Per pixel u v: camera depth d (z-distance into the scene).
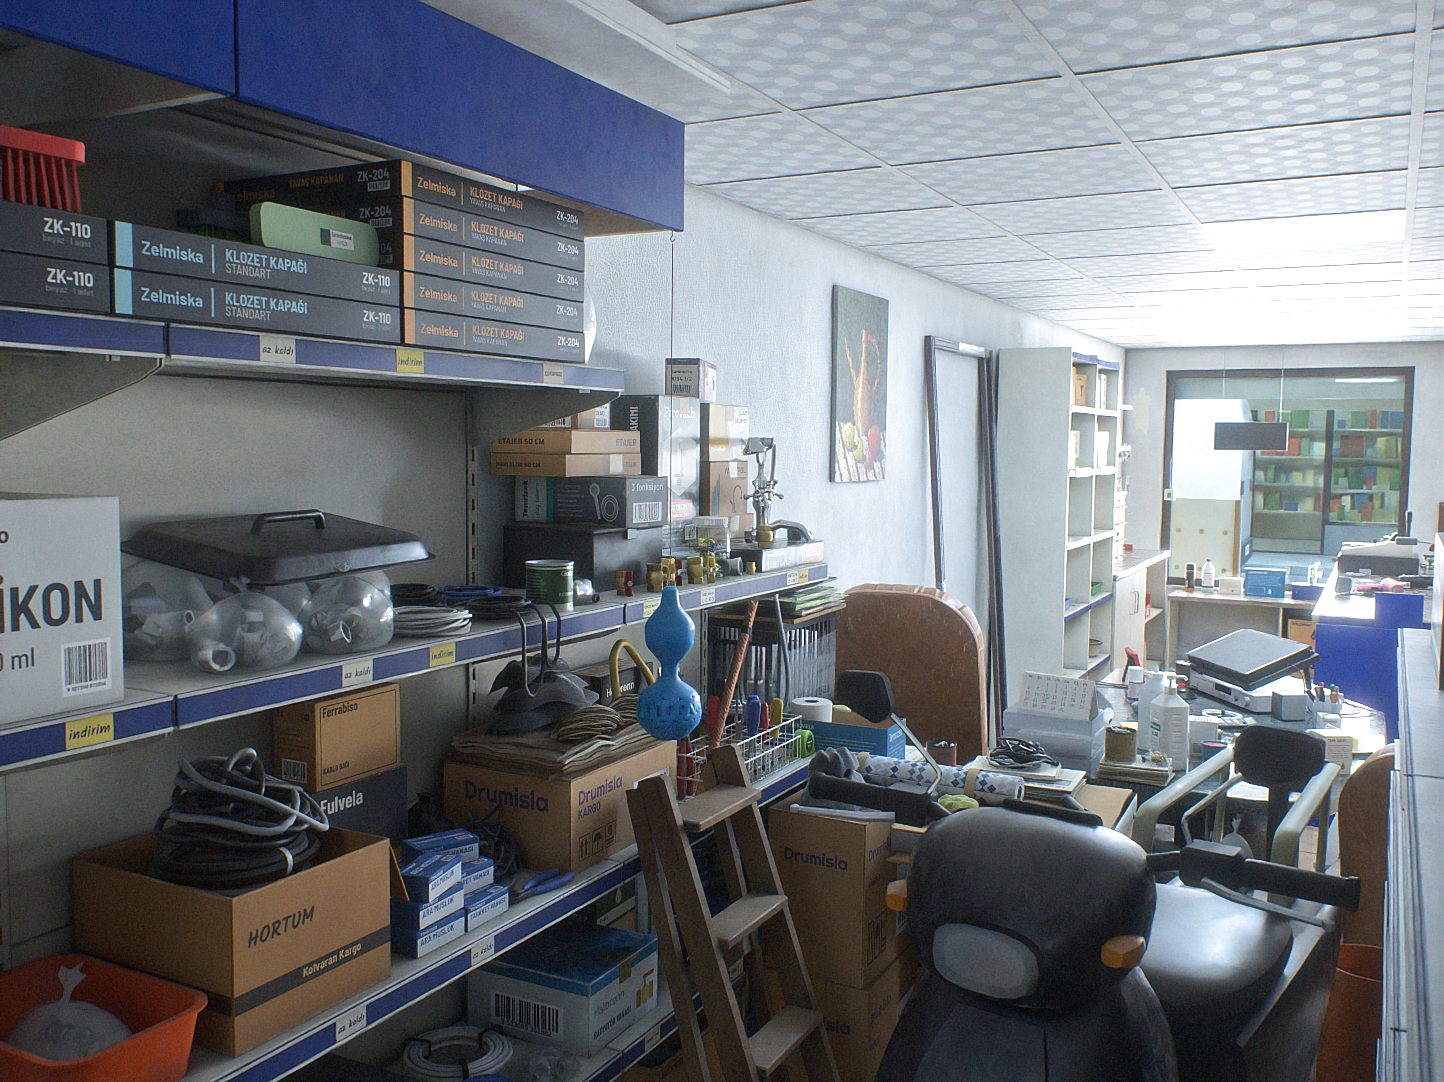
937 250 4.622
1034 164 3.186
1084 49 2.256
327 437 2.188
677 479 3.018
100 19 1.241
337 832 1.922
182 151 1.904
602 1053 2.436
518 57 1.825
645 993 2.597
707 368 3.262
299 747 2.068
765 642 3.448
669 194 2.217
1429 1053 0.720
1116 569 7.511
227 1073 1.603
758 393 3.928
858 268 4.607
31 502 1.353
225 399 1.994
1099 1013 1.442
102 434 1.806
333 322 1.670
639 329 3.295
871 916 2.894
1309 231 4.119
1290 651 4.337
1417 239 4.271
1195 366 9.003
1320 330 7.616
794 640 3.518
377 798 2.183
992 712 6.331
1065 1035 1.433
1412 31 2.138
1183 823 1.477
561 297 2.121
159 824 1.778
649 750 2.568
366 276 1.720
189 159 1.915
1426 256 4.644
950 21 2.113
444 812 2.457
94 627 1.425
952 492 5.716
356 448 2.251
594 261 2.987
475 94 1.745
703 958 2.408
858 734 3.250
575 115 1.956
